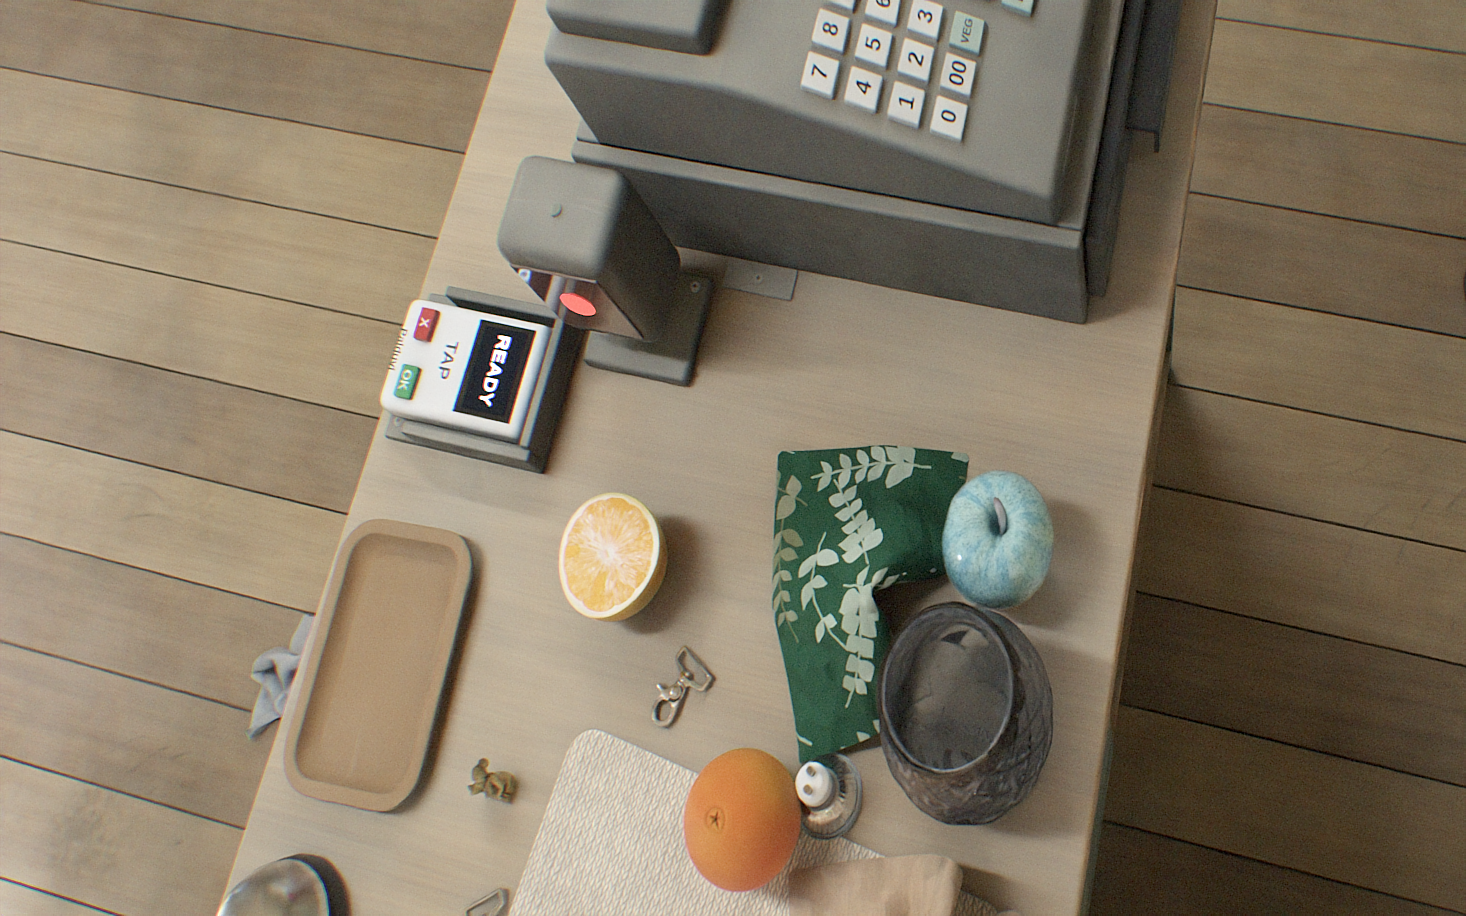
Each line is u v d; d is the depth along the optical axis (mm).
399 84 2090
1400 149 1861
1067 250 735
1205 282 1833
